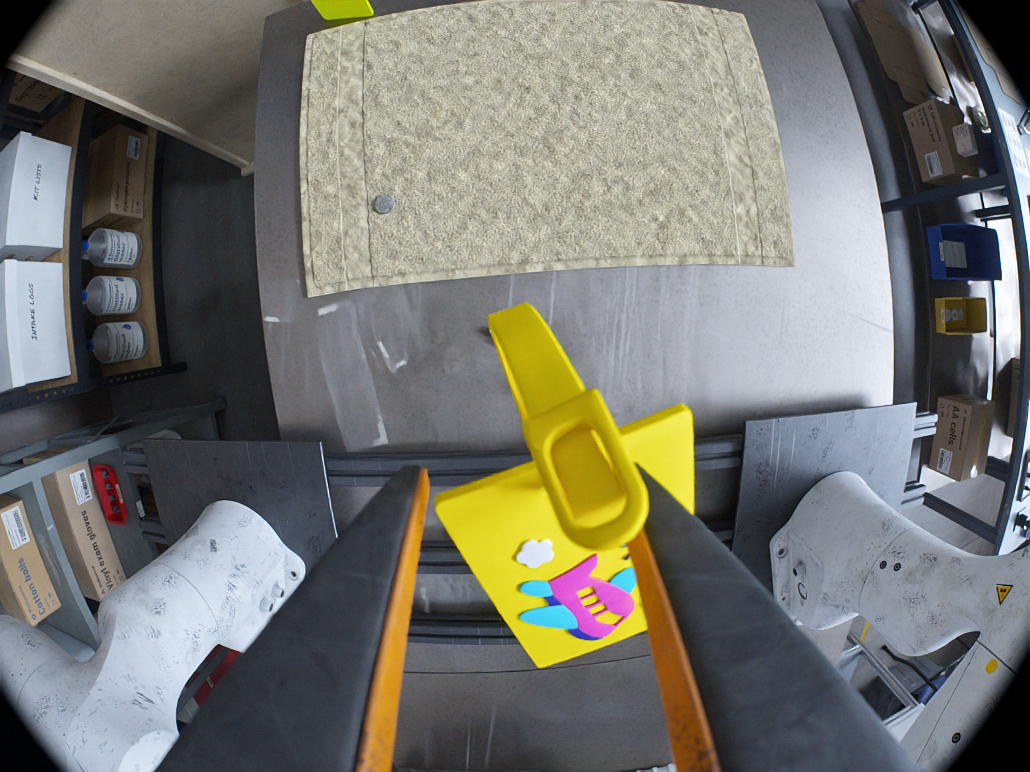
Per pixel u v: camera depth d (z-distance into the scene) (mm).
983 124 924
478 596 504
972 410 977
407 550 75
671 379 459
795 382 453
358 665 52
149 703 186
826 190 417
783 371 452
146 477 1300
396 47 411
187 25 511
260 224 451
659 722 533
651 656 512
